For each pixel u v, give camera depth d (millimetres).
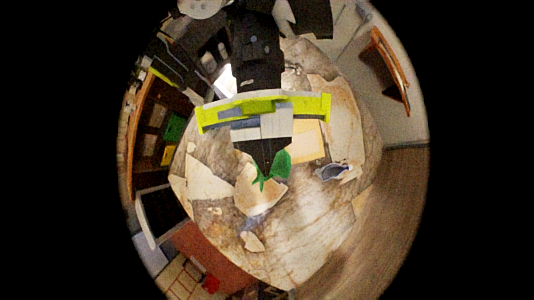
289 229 401
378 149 431
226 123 114
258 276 391
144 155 460
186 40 338
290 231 401
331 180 411
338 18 302
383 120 624
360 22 200
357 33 316
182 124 845
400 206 167
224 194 390
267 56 67
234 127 111
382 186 345
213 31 488
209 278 971
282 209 400
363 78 584
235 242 389
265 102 82
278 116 99
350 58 560
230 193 391
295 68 407
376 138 430
